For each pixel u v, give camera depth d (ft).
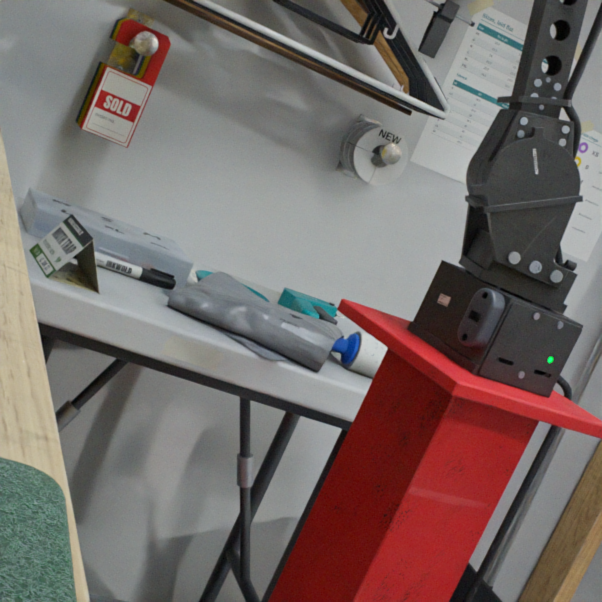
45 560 0.463
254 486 5.150
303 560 2.858
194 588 5.883
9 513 0.490
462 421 2.586
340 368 4.184
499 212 2.529
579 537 6.297
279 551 5.984
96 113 4.545
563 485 6.486
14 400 0.918
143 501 5.616
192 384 5.494
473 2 5.323
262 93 5.132
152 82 4.582
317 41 5.138
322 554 2.797
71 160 4.945
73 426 5.359
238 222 5.298
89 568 5.638
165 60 4.938
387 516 2.623
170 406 5.494
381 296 5.683
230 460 5.704
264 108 5.158
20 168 4.883
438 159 5.533
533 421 2.708
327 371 4.028
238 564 5.064
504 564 6.534
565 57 2.547
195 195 5.185
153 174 5.087
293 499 5.906
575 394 6.166
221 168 5.184
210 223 5.254
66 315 3.527
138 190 5.088
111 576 5.695
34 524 0.490
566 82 2.561
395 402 2.719
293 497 5.902
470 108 5.499
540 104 2.566
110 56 4.842
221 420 5.612
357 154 5.030
